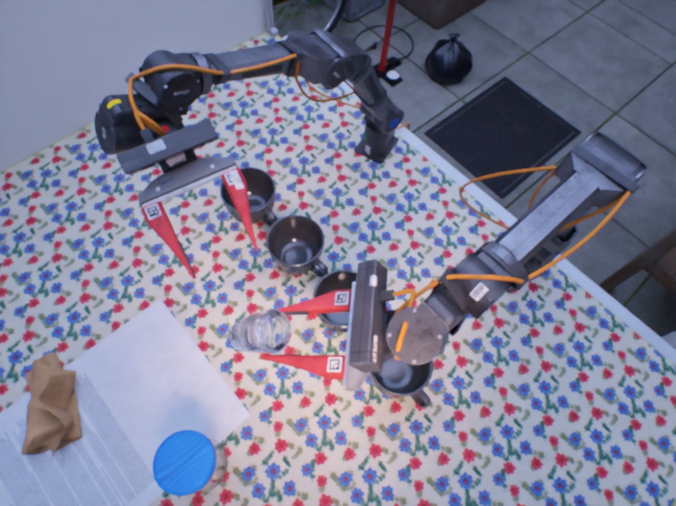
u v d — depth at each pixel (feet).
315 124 3.820
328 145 3.724
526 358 2.982
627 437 2.783
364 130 3.545
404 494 2.585
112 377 2.803
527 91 8.338
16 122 3.281
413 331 1.554
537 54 8.820
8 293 3.019
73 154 3.564
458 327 1.728
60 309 2.986
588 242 6.909
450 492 2.600
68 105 3.469
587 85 8.489
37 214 3.304
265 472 2.603
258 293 3.104
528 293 3.198
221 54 2.114
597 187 1.873
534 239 1.775
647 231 7.053
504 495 2.606
